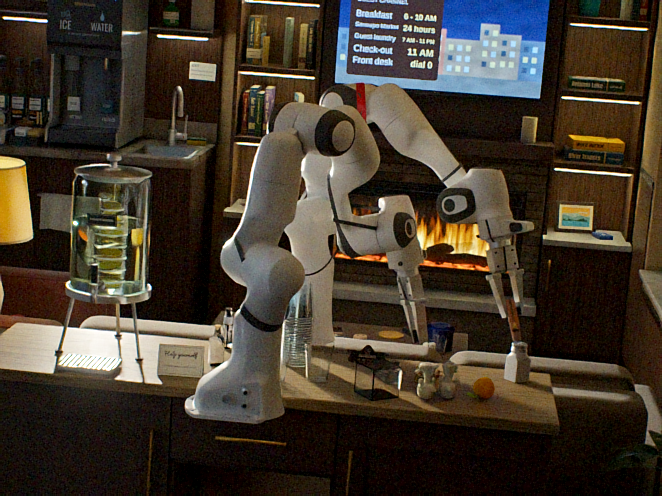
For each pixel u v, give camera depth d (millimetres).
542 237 6793
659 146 6125
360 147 3240
